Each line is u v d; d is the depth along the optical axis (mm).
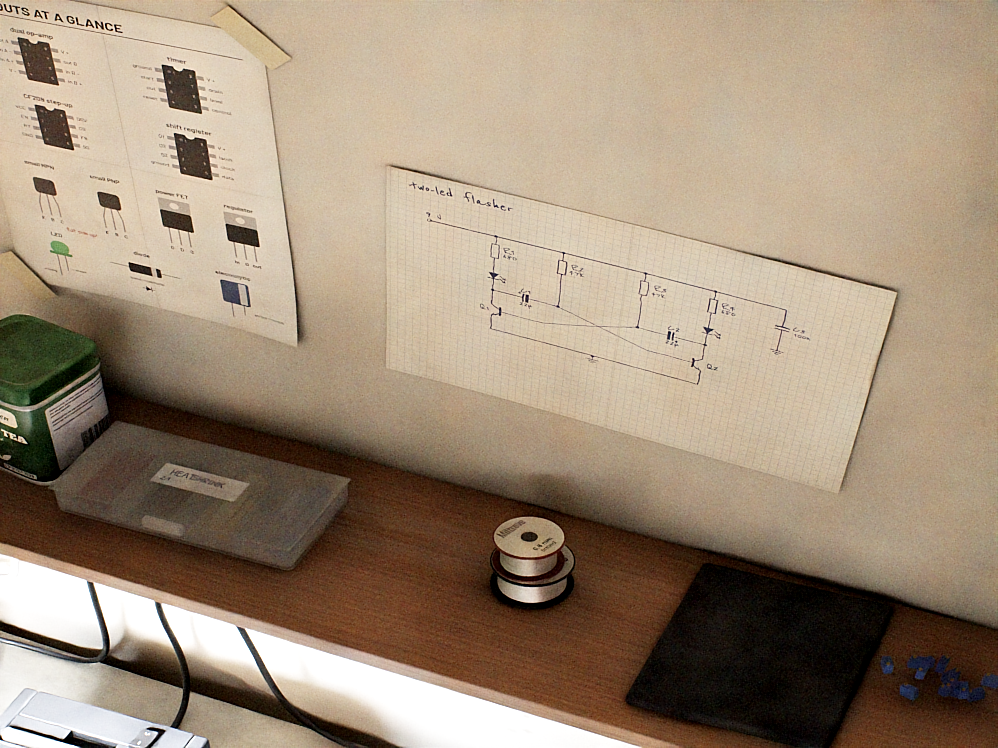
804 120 1086
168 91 1260
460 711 1686
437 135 1200
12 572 1737
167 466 1420
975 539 1282
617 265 1222
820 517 1324
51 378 1377
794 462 1290
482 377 1350
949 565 1310
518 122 1167
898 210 1107
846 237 1136
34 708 1573
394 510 1426
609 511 1406
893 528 1304
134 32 1233
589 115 1142
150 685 1799
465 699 1669
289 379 1435
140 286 1419
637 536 1406
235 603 1354
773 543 1363
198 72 1238
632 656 1317
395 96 1190
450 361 1350
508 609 1350
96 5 1227
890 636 1331
